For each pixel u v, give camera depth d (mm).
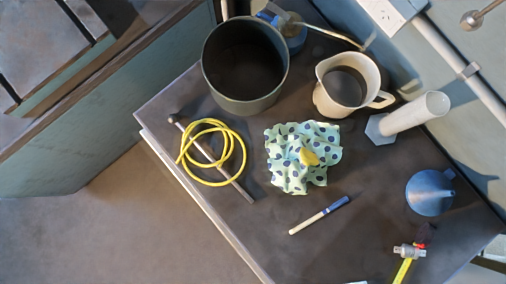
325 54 1022
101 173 1885
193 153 995
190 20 1176
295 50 987
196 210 1870
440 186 927
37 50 1019
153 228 1861
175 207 1871
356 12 907
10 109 1013
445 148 1000
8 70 1014
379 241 976
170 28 1131
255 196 985
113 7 1115
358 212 982
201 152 995
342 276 967
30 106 1067
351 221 980
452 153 987
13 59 1017
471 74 699
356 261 971
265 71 1017
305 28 954
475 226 980
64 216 1864
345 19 971
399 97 1018
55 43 1022
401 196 987
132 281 1836
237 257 1849
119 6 1115
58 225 1860
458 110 837
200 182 988
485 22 612
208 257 1849
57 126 1140
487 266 1518
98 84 1105
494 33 612
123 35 1107
